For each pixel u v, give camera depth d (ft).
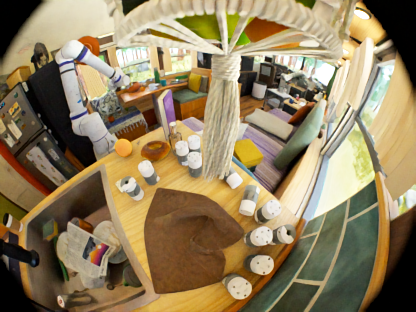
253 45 0.202
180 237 0.803
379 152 0.219
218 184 1.124
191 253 0.715
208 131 0.577
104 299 0.619
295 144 2.249
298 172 1.615
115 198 1.002
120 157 1.361
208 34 0.183
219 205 0.921
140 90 4.982
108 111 4.461
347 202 0.403
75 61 2.529
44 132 1.935
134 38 0.190
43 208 0.743
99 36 2.501
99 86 3.964
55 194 0.924
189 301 0.487
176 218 0.859
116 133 4.585
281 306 0.239
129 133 5.036
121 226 0.827
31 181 1.801
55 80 1.682
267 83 9.414
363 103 0.762
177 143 1.158
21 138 1.245
